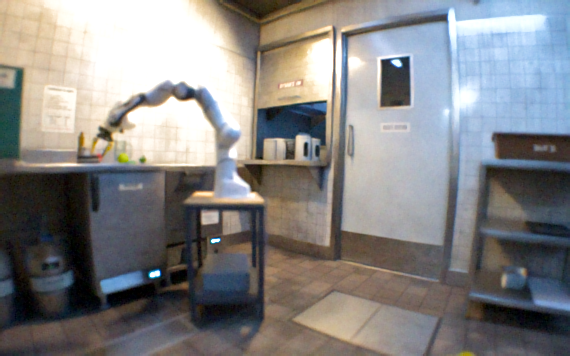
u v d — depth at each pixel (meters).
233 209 1.285
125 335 1.080
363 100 2.208
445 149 1.859
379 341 1.187
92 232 1.177
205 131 2.362
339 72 2.241
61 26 1.293
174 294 1.566
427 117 1.919
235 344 1.140
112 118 1.248
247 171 2.826
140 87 1.824
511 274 1.301
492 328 1.205
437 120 1.877
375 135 2.169
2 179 1.145
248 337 1.205
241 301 1.333
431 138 1.913
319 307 1.534
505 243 1.587
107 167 1.207
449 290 1.718
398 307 1.517
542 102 1.398
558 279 1.374
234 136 1.356
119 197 1.289
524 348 0.997
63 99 1.392
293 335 1.244
